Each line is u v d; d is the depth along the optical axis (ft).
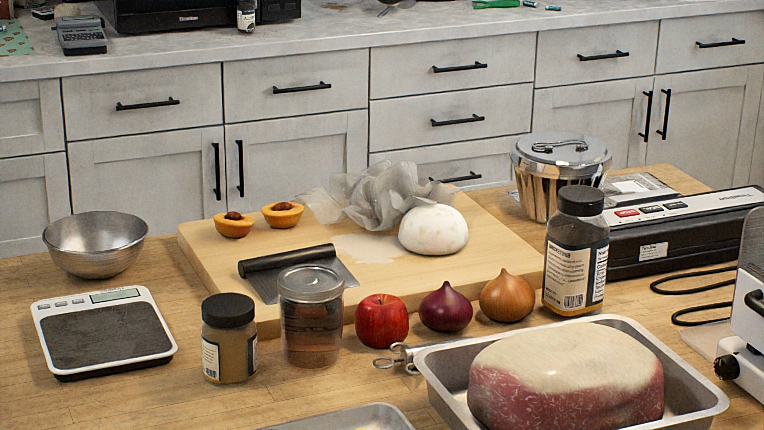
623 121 12.066
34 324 5.801
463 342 5.268
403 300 5.908
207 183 10.626
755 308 4.995
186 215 10.694
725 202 6.577
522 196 6.970
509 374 4.783
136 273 6.309
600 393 4.747
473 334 5.774
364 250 6.353
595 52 11.612
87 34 10.004
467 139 11.442
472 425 4.684
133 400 5.208
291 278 5.415
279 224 6.531
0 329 5.752
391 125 11.087
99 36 9.955
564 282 5.815
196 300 6.046
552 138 7.034
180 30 10.611
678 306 6.062
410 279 6.055
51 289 6.132
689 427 4.826
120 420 5.067
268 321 5.656
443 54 11.015
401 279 6.053
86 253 6.009
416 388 5.328
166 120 10.273
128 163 10.317
